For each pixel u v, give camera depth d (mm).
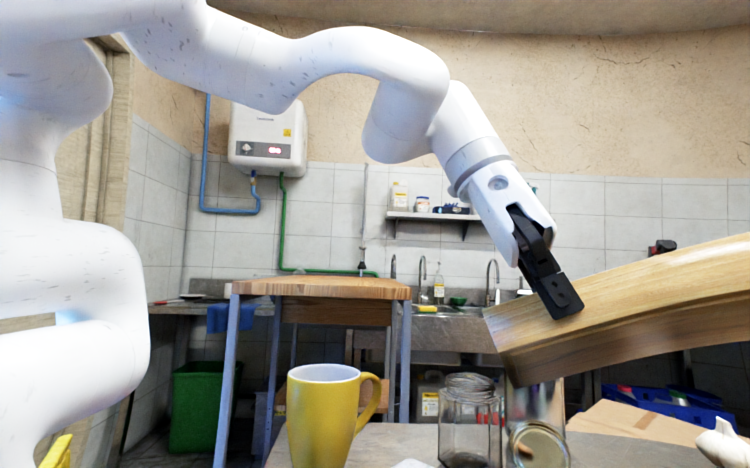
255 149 2611
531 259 414
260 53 436
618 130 3159
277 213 2947
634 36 3226
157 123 2461
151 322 2491
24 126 410
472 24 3083
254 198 2946
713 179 3159
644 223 3104
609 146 3145
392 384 1664
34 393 360
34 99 408
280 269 2914
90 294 437
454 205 2941
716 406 2711
